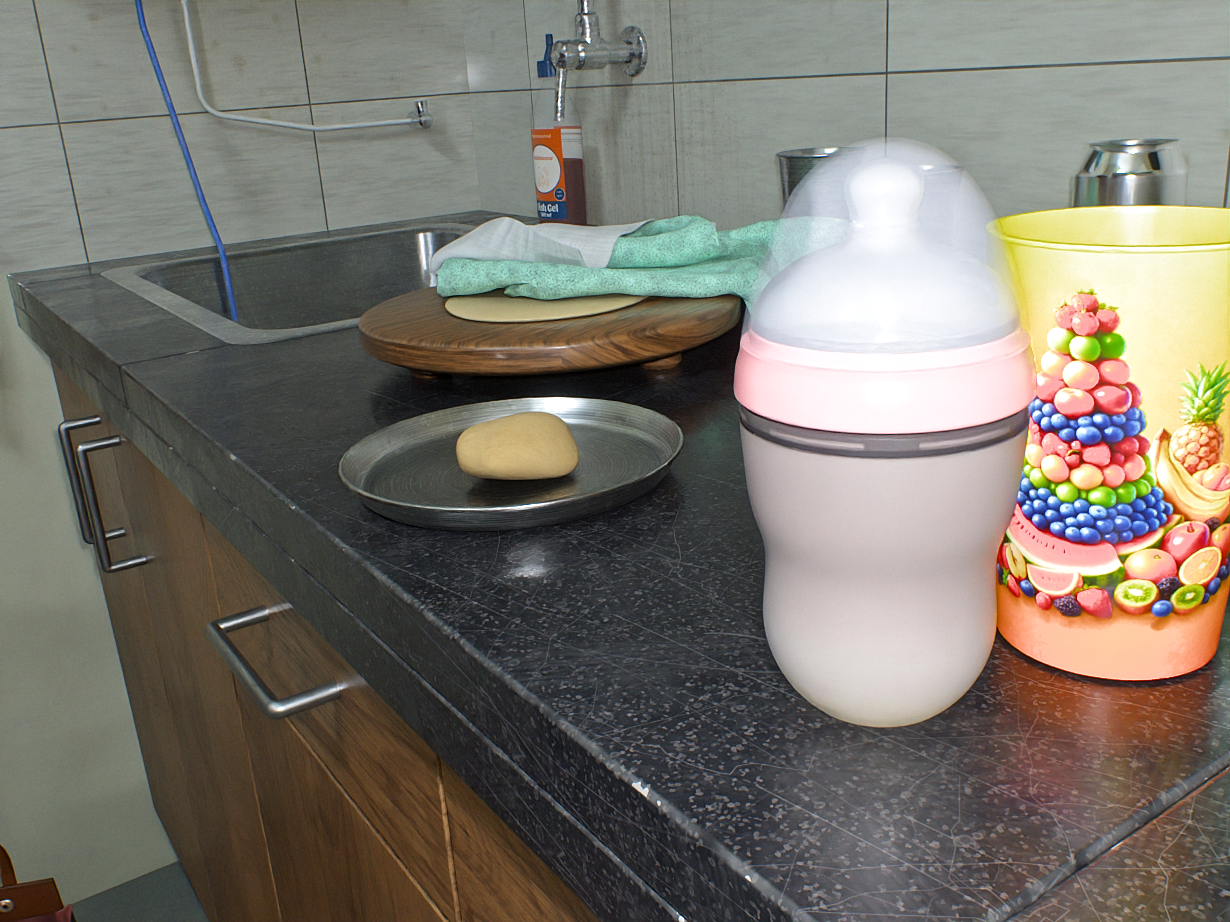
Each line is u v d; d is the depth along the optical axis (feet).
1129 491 0.988
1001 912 0.793
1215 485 0.987
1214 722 0.991
